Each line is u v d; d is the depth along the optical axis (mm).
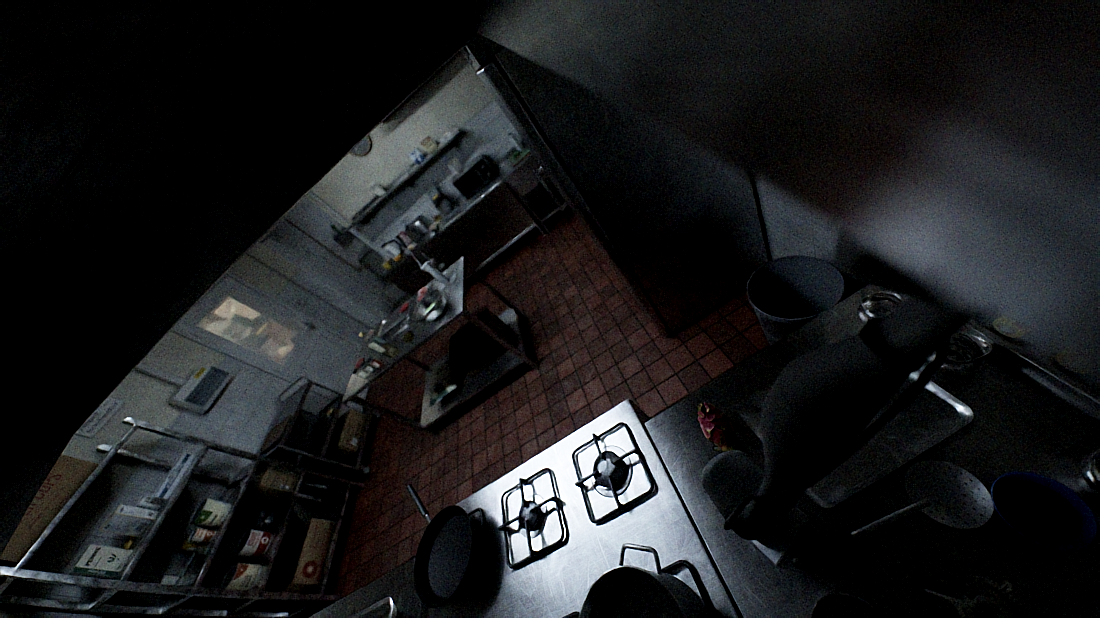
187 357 2680
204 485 2301
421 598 905
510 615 824
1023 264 51
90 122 417
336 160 555
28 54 277
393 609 973
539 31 211
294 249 4462
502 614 836
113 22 327
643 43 112
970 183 51
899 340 274
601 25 130
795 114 74
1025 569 442
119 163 472
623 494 860
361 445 3078
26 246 493
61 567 1577
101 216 503
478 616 866
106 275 554
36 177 410
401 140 3533
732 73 84
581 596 766
